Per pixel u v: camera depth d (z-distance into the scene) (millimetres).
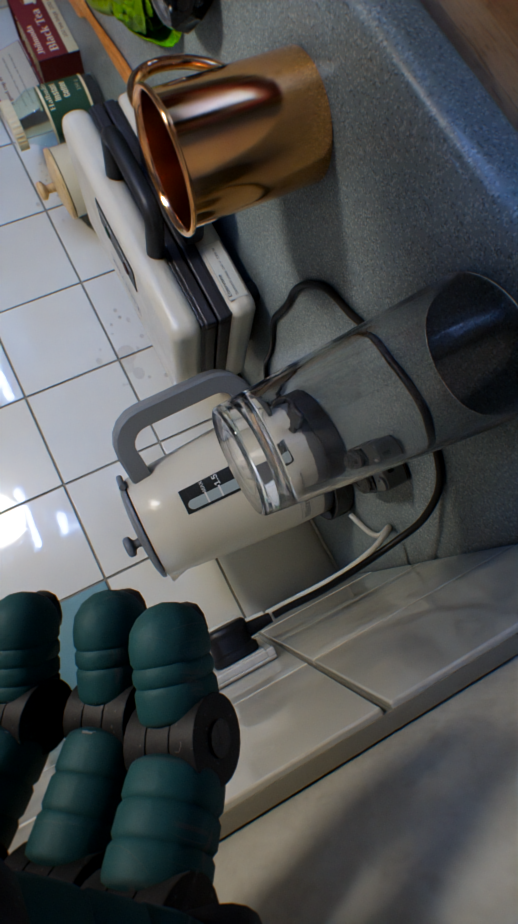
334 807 145
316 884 116
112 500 772
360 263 362
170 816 75
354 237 355
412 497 446
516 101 278
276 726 213
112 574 745
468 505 370
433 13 290
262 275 541
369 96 283
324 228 386
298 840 138
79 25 777
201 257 561
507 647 182
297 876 123
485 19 292
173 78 529
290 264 467
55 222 889
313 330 484
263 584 759
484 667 180
